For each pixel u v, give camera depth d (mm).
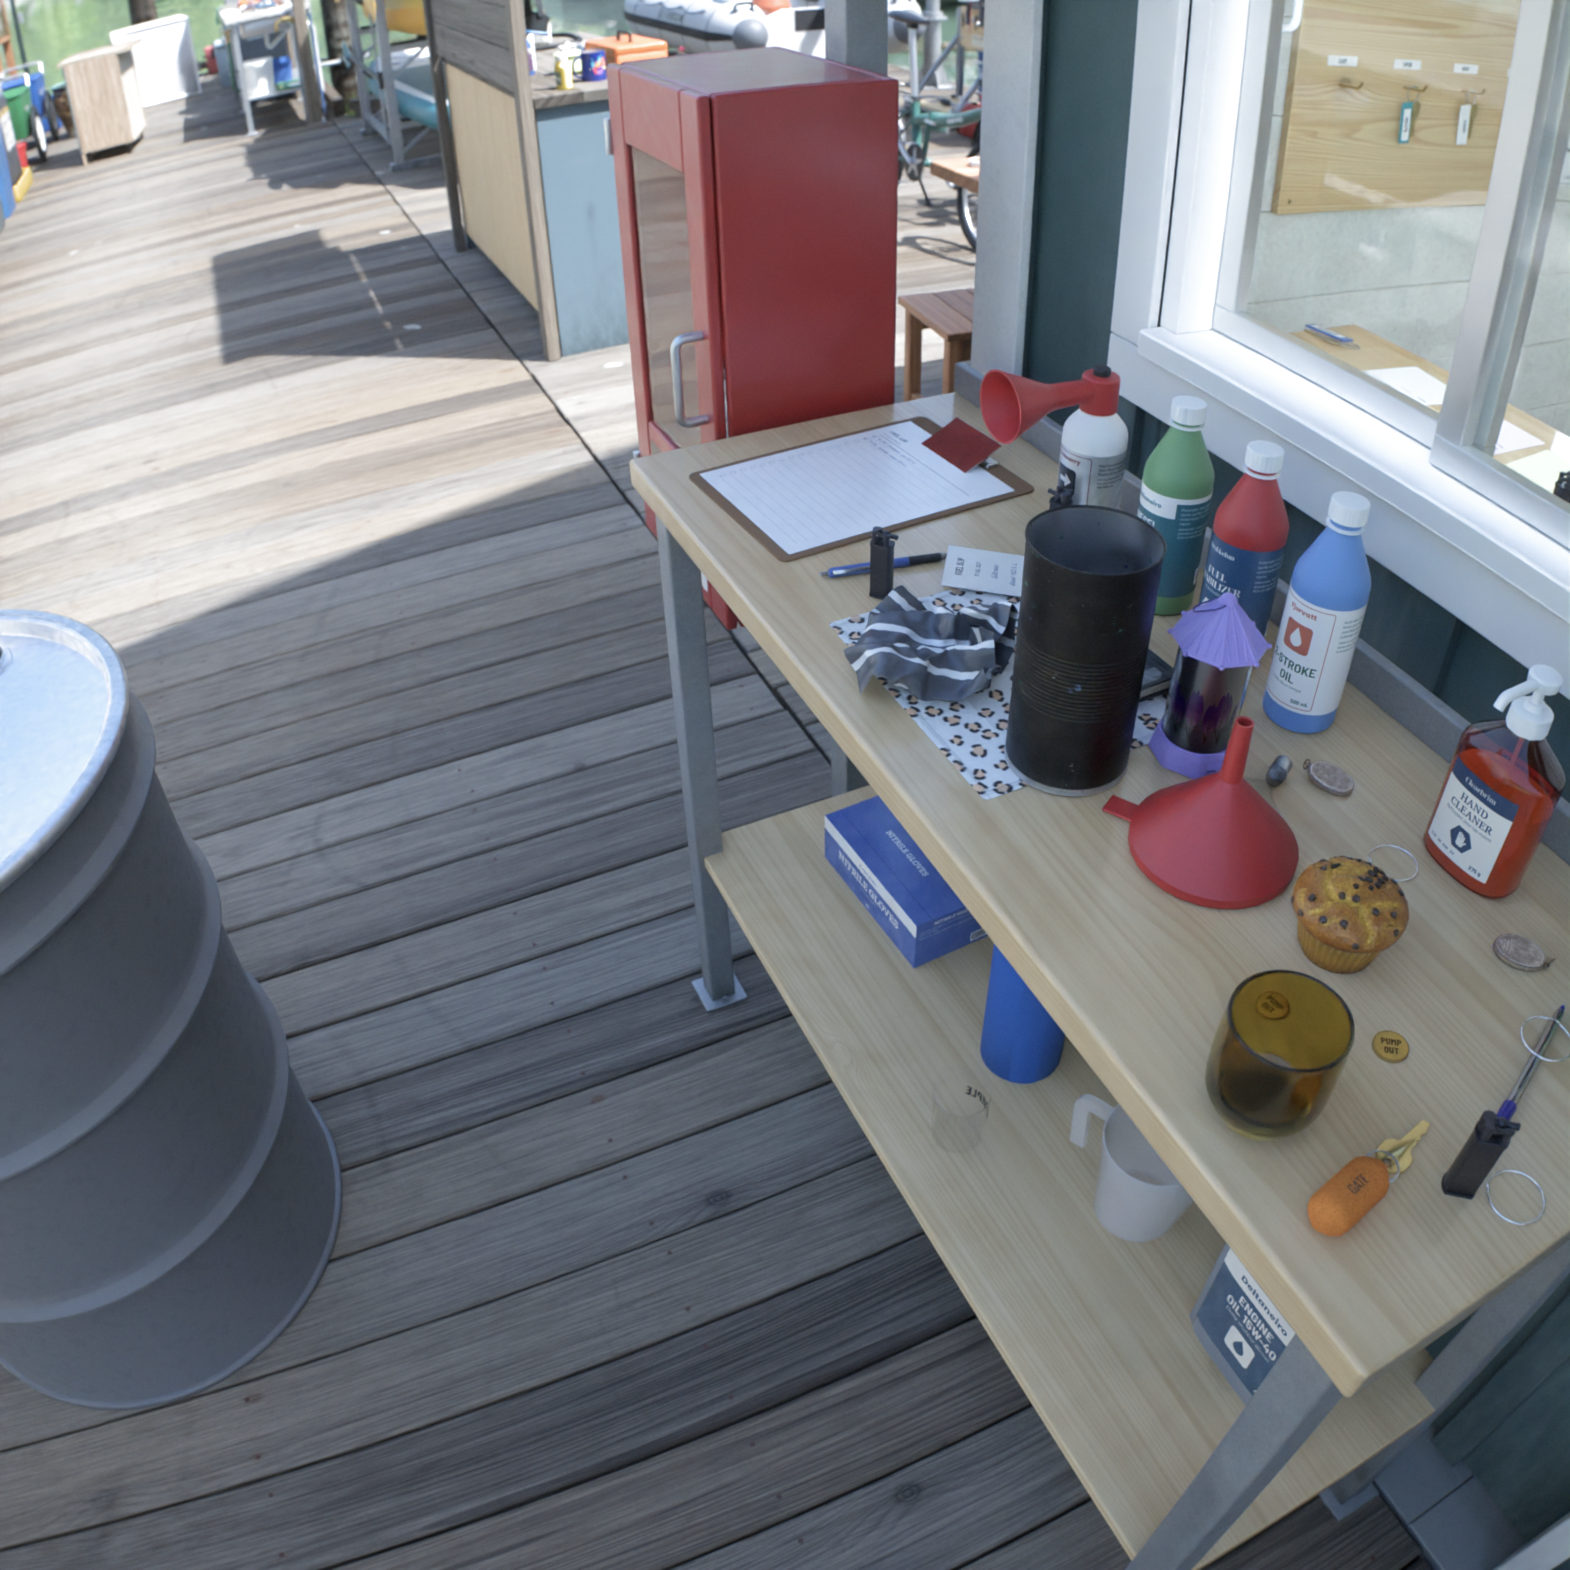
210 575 3095
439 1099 1852
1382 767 985
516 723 2567
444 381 4032
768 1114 1829
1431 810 943
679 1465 1418
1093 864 909
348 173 6778
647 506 1883
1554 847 897
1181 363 1272
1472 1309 637
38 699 1242
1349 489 1127
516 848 2279
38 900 1048
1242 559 1016
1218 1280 1139
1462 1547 1260
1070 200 1422
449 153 4936
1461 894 871
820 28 7286
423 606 2929
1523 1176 684
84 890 1089
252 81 8093
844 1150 1778
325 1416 1453
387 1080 1878
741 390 1478
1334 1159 706
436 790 2409
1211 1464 830
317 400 3971
